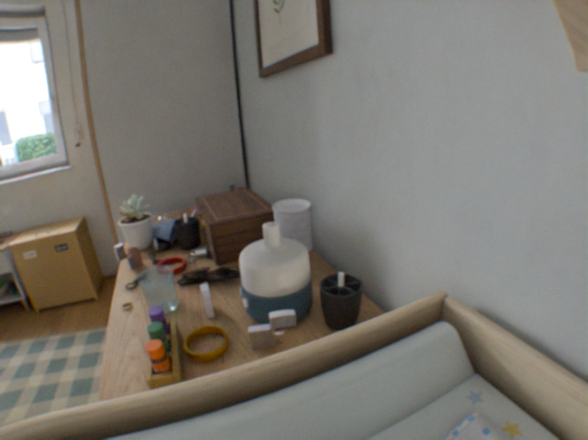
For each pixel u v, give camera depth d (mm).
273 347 468
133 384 395
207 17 1046
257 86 994
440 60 339
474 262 360
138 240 816
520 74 251
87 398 1254
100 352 1573
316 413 258
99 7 876
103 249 2373
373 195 536
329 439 249
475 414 242
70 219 2122
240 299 596
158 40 1005
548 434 222
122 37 948
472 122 322
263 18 799
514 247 302
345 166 601
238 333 503
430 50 348
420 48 362
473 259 360
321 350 310
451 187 374
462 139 341
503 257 318
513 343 278
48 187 2049
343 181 620
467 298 378
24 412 1140
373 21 427
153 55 1017
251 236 737
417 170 424
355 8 456
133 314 557
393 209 492
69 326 1791
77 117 2001
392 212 496
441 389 293
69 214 2178
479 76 296
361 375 285
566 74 211
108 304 2047
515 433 230
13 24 1673
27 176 1925
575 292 240
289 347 466
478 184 334
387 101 449
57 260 1891
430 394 288
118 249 692
